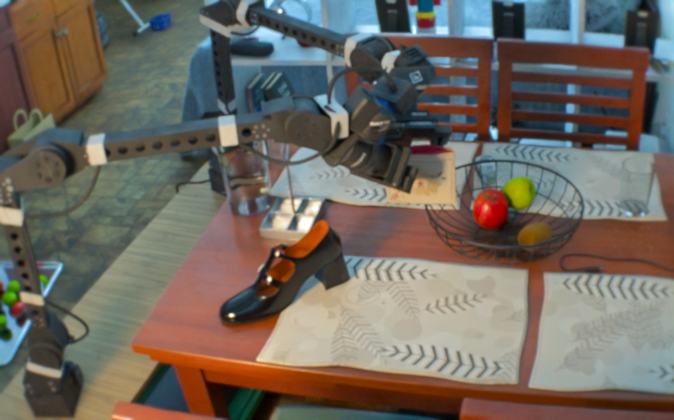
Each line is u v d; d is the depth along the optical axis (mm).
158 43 4869
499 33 2102
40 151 974
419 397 1173
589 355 1085
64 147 1004
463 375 1079
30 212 3062
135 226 2887
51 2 3530
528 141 2352
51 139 996
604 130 2796
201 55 3106
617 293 1198
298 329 1202
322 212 1499
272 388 1252
